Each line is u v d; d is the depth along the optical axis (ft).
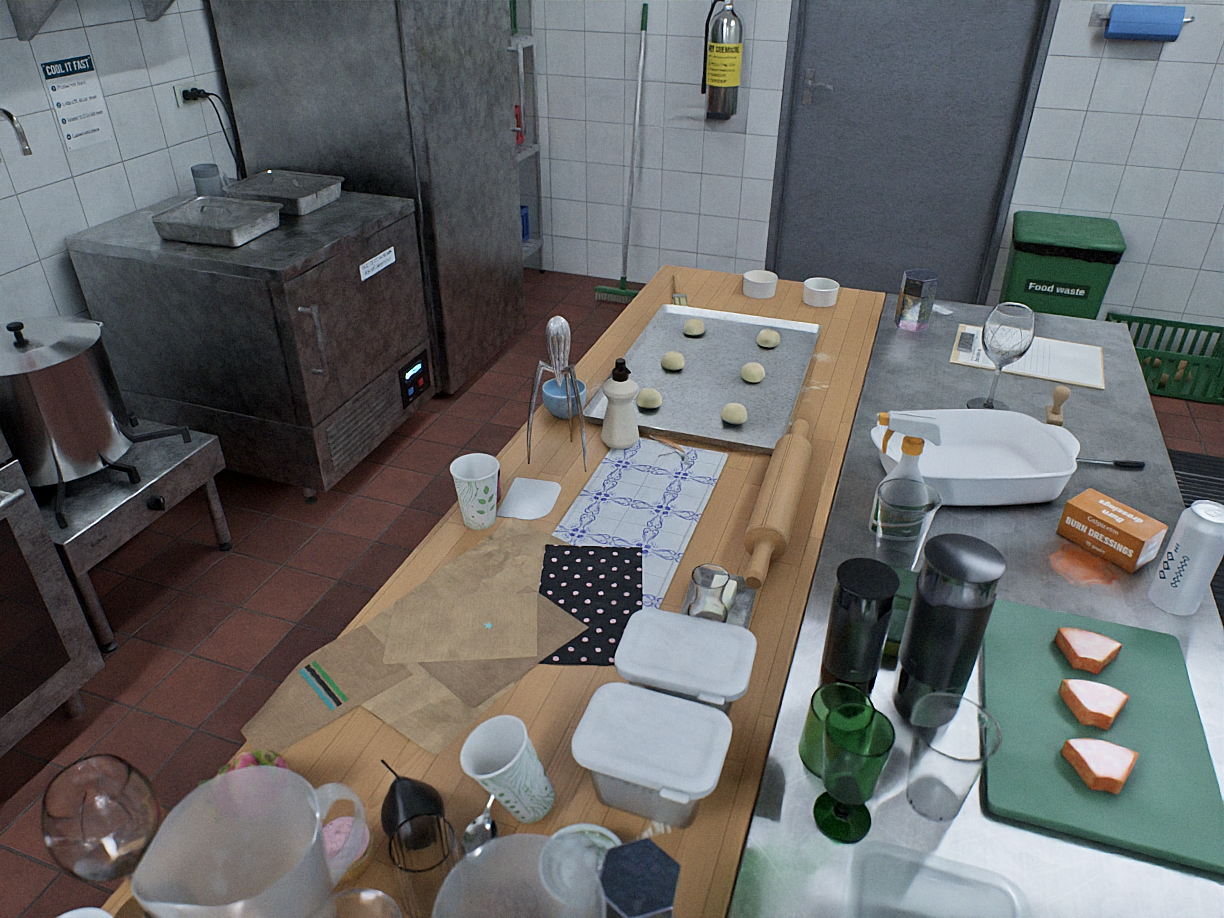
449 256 10.923
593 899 3.037
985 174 13.005
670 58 13.350
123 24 9.229
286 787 3.301
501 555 4.668
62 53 8.659
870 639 3.497
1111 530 4.573
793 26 12.561
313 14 9.642
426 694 3.859
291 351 8.581
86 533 7.303
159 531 9.408
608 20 13.378
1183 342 12.581
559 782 3.484
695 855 3.222
